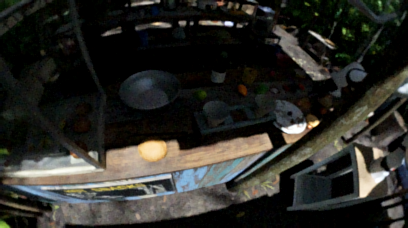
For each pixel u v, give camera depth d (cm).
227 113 55.7
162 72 74.6
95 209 108.2
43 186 47.3
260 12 357.0
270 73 92.9
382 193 54.9
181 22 326.5
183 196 128.1
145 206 118.7
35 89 29.5
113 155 57.4
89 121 57.4
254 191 135.6
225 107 56.6
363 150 73.2
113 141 60.7
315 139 43.1
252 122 60.3
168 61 228.2
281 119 75.7
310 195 111.1
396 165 46.1
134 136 63.2
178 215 117.8
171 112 71.8
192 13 168.6
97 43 205.4
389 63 16.4
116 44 198.9
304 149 48.3
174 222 113.8
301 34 358.2
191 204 124.7
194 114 59.7
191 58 229.7
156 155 54.0
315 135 42.9
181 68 220.8
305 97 88.8
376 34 159.0
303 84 96.4
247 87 86.4
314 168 111.5
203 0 165.9
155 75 76.1
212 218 118.9
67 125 56.9
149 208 118.2
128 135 62.6
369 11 10.5
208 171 74.2
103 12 330.0
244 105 64.6
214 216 120.1
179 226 112.1
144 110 62.6
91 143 54.5
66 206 102.1
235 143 66.3
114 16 151.4
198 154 62.0
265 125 70.1
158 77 76.7
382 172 55.6
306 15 334.5
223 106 57.1
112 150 58.5
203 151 62.9
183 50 249.2
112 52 185.3
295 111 79.5
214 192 132.8
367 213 115.0
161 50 245.1
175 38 213.8
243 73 85.7
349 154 167.6
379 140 183.6
